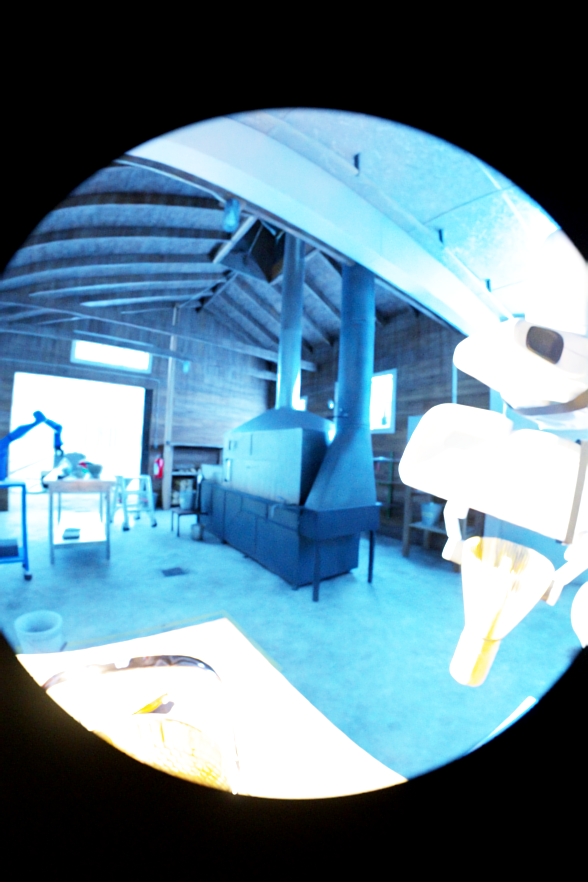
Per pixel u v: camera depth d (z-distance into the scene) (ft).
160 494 19.810
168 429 18.635
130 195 8.119
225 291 18.485
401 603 7.994
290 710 1.253
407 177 5.059
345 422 8.347
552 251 0.670
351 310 8.346
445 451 0.798
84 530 10.626
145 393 19.567
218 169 4.030
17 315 13.136
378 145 4.381
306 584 9.081
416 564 11.141
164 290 16.498
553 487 0.636
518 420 10.571
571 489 0.613
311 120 3.935
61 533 9.943
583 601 1.188
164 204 8.800
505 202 5.146
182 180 5.356
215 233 11.955
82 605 6.696
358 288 8.284
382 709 4.270
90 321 16.871
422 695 4.545
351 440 8.229
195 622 6.604
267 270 15.941
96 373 17.266
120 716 1.045
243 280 16.988
